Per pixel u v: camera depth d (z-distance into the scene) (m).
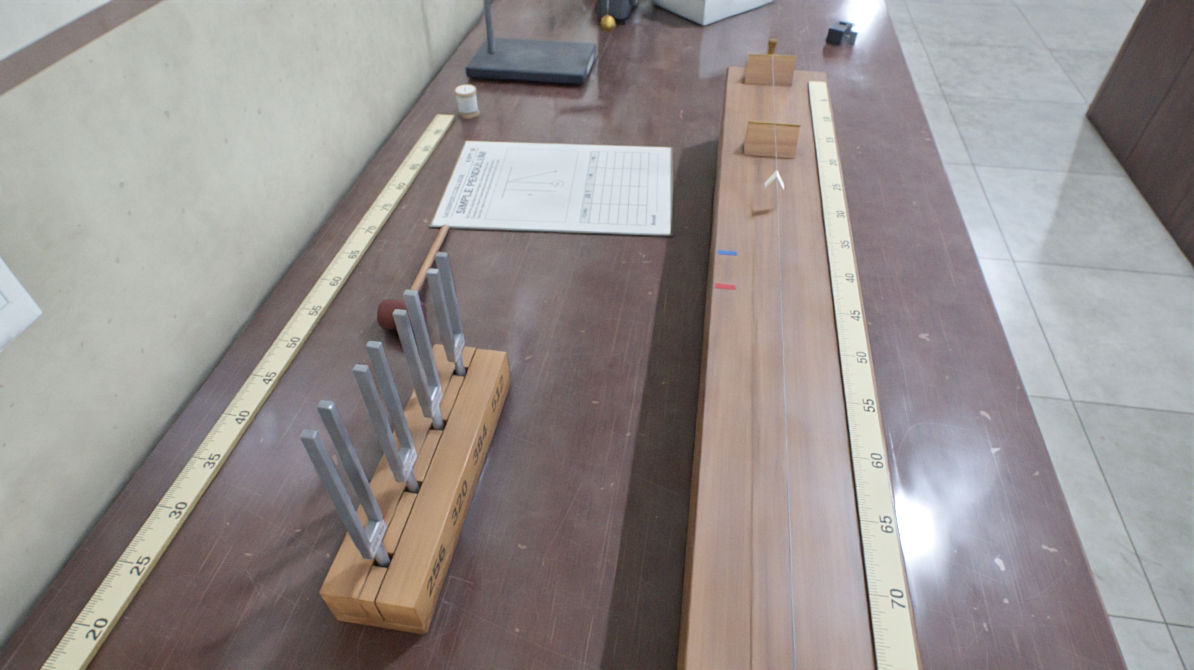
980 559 0.536
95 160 0.534
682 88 1.118
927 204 0.880
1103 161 2.650
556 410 0.643
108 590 0.514
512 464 0.600
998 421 0.632
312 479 0.590
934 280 0.774
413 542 0.498
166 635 0.496
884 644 0.383
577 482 0.587
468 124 1.036
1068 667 0.479
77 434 0.545
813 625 0.394
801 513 0.445
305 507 0.571
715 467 0.470
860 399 0.508
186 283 0.646
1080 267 2.196
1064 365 1.896
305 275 0.785
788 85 0.882
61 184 0.508
